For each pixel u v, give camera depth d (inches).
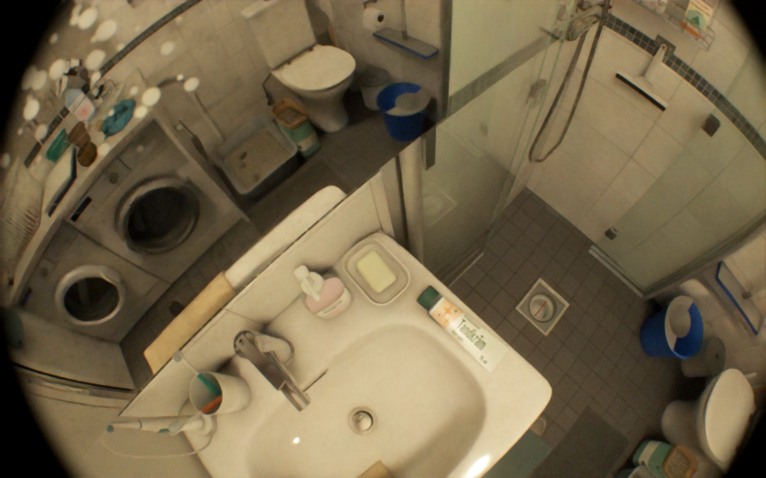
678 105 26.25
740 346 31.96
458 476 15.92
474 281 56.12
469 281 56.19
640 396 42.46
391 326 21.50
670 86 25.66
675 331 40.23
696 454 29.28
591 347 48.37
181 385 17.38
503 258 57.54
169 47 2.61
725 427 22.11
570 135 45.32
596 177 46.39
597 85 34.98
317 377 20.51
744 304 26.43
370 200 21.03
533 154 49.87
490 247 58.65
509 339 51.04
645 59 26.29
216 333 17.24
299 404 15.49
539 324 52.10
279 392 19.12
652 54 25.00
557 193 57.26
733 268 29.40
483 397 18.40
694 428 27.21
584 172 48.00
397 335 23.49
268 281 18.20
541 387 17.92
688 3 16.29
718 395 25.11
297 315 21.48
